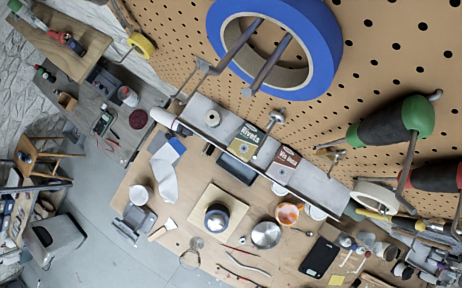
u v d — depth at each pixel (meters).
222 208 0.824
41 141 1.479
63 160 1.763
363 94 0.155
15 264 1.414
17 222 1.128
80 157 1.775
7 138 1.049
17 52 0.836
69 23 0.551
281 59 0.189
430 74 0.086
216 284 1.650
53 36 0.516
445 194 0.172
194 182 0.900
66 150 1.779
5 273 1.222
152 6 0.215
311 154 0.426
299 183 0.487
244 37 0.104
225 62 0.100
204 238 0.866
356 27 0.102
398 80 0.113
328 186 0.487
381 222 0.748
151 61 0.482
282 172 0.462
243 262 0.854
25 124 1.204
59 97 1.061
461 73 0.065
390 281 0.834
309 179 0.489
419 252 0.460
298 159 0.467
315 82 0.133
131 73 1.082
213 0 0.156
